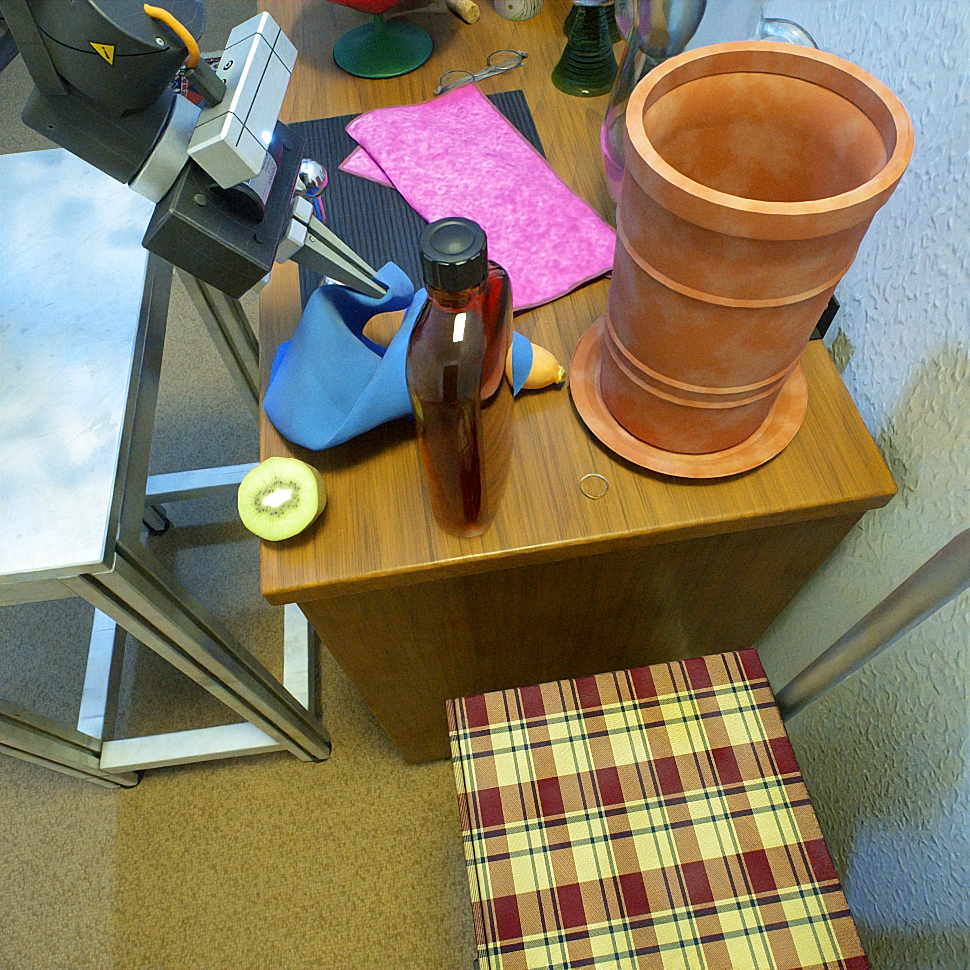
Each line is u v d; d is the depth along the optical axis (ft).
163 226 1.253
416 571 1.604
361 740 3.716
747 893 1.404
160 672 3.933
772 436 1.686
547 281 1.980
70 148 1.223
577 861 1.442
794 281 1.219
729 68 1.324
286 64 1.242
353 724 3.758
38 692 3.904
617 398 1.674
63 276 2.093
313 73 2.549
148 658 3.975
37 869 3.476
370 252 2.074
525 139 2.290
